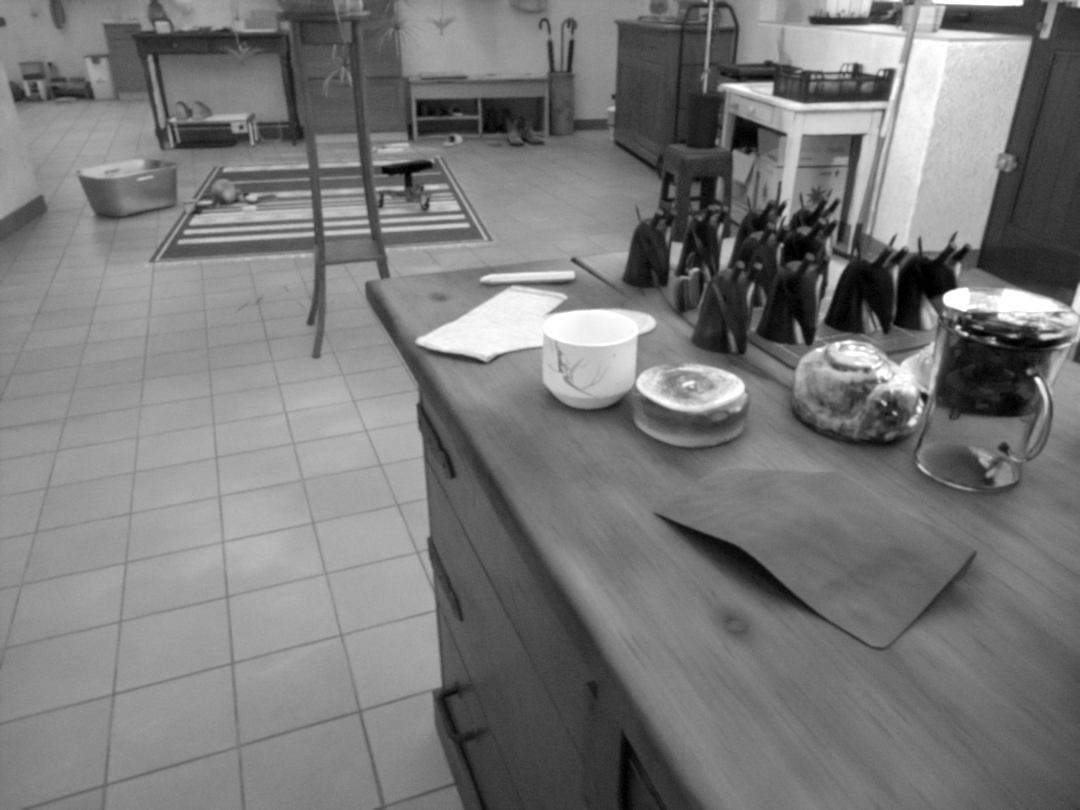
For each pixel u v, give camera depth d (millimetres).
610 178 5328
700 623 483
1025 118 3252
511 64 6780
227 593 1688
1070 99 3040
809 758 399
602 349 688
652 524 571
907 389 661
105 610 1640
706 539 555
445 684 1287
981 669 451
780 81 3622
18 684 1467
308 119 2487
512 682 863
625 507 589
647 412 674
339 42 2414
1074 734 412
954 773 391
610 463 644
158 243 3990
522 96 6552
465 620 1045
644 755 420
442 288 1018
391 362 2721
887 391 651
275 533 1871
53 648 1546
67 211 4564
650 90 5450
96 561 1780
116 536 1861
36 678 1479
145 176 4439
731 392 675
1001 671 449
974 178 3417
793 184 3599
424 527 1890
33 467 2129
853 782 387
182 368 2681
